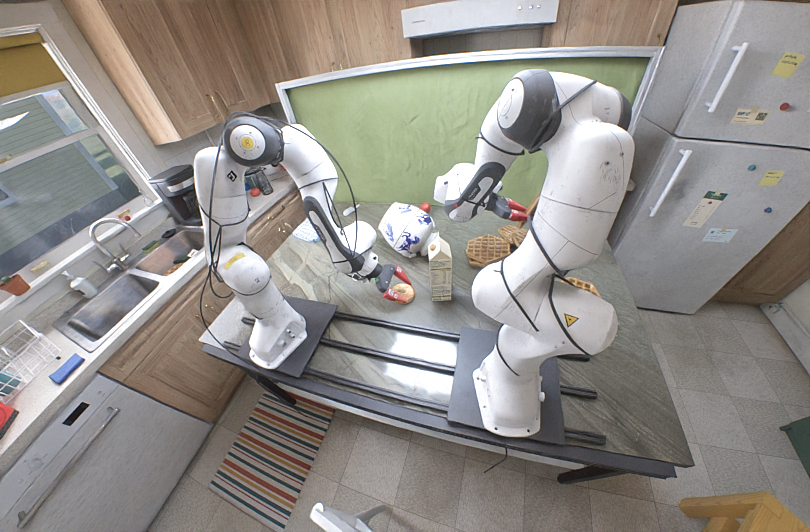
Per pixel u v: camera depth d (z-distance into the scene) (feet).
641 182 3.877
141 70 3.336
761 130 2.597
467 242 3.769
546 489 3.463
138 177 4.392
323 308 3.076
